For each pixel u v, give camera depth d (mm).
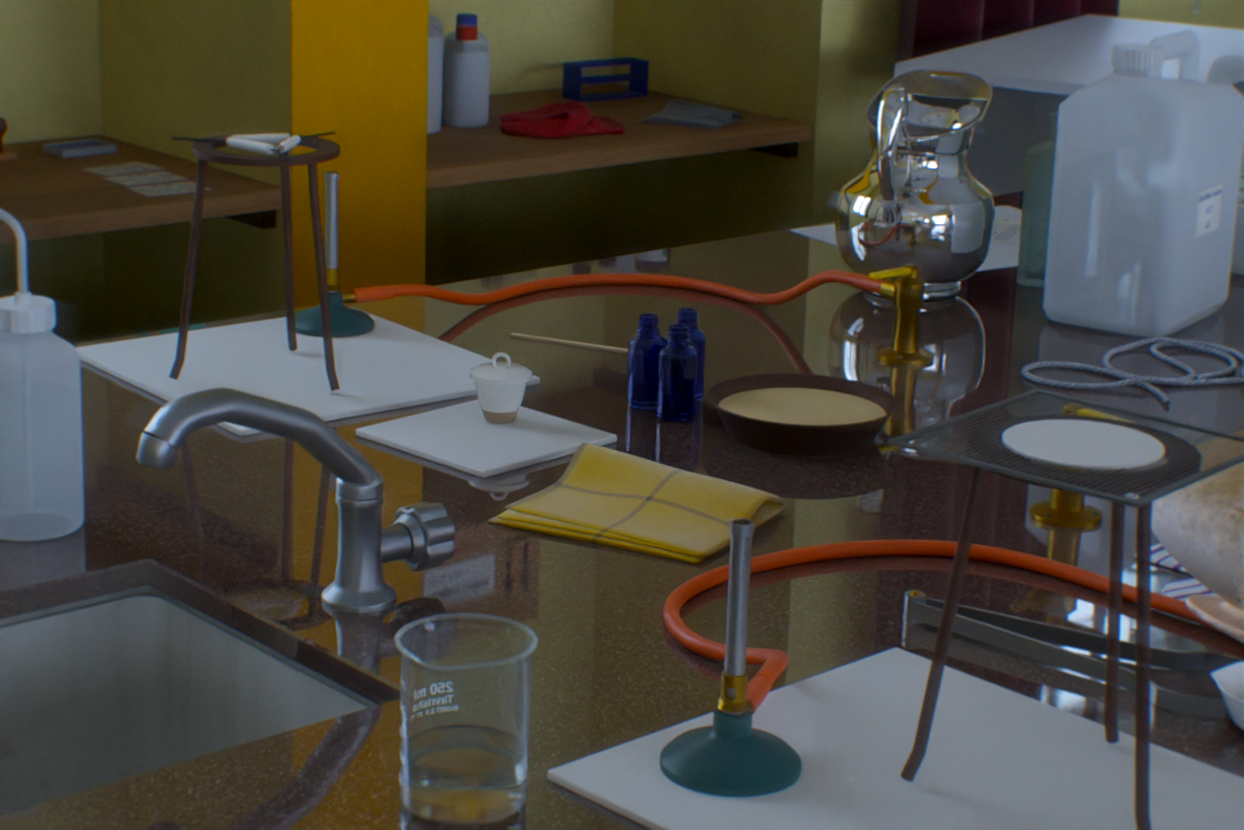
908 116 2643
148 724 1773
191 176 3841
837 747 1458
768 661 1495
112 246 4191
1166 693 1541
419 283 3969
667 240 4834
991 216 2572
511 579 1729
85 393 2135
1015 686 1573
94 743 1751
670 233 4825
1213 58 4139
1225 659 1599
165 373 2182
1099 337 2440
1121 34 4397
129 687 1761
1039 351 2380
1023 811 1383
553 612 1671
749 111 4605
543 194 4833
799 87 4508
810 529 1853
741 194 4662
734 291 2536
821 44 4455
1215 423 2162
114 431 2032
